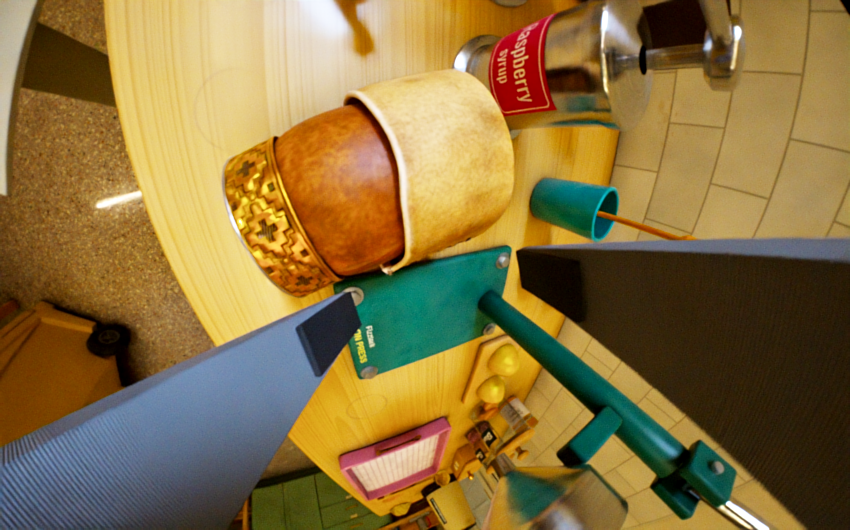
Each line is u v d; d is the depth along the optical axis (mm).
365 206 86
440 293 239
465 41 140
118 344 646
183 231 124
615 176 298
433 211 92
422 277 219
